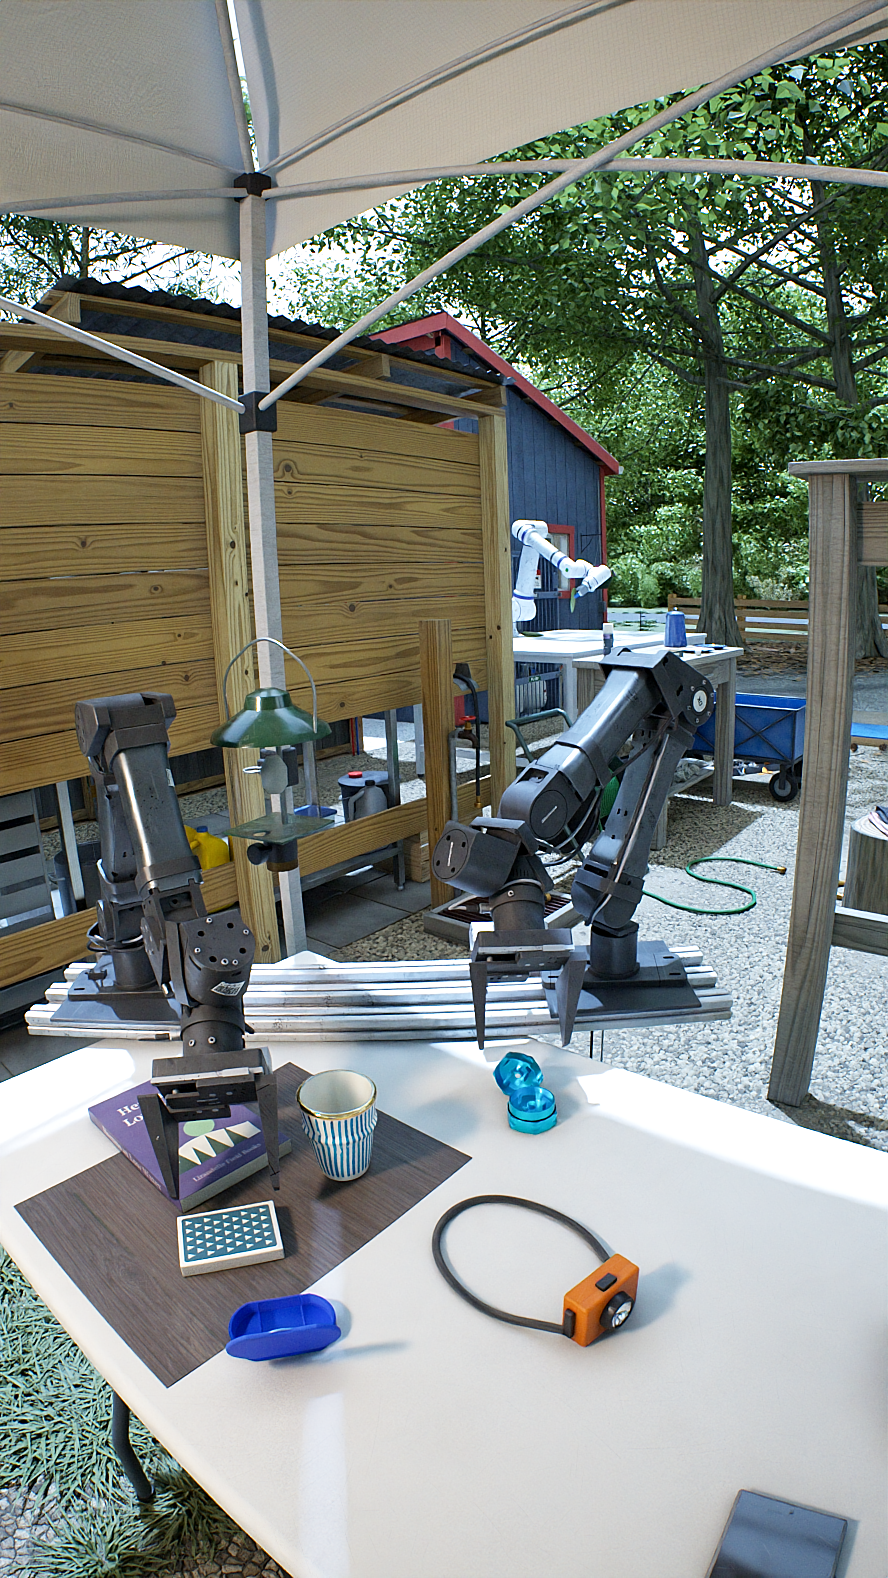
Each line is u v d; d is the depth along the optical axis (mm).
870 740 5928
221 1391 474
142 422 2194
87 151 875
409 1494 398
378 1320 543
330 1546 361
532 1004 966
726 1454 406
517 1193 682
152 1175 686
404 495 3087
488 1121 791
